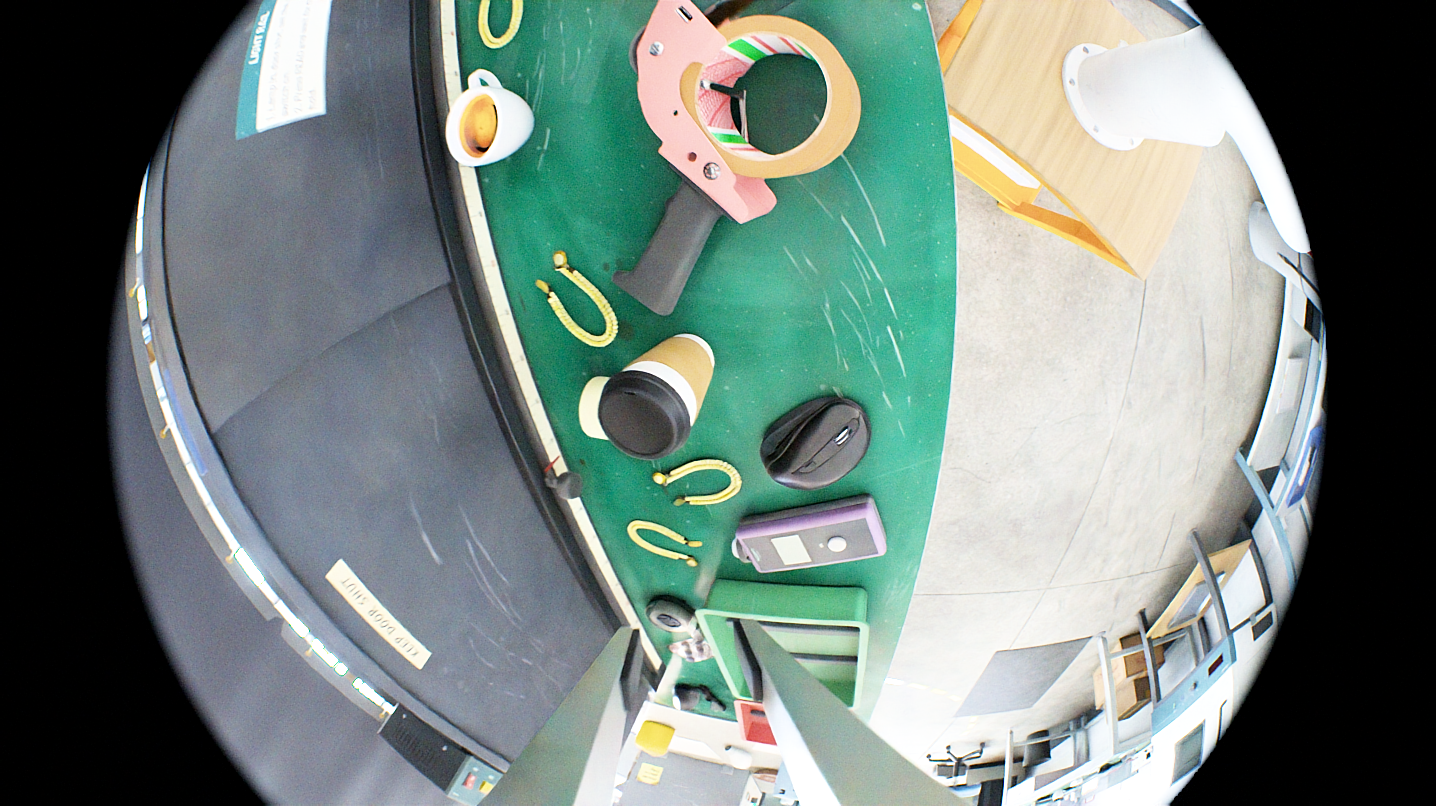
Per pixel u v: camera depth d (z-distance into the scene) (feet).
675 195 0.880
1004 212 2.689
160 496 0.442
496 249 1.228
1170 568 3.460
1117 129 0.760
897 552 1.366
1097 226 1.053
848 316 1.037
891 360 1.057
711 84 0.680
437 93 0.906
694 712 2.795
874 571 1.440
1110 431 3.132
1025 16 0.765
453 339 1.139
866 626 1.340
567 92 0.927
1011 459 3.656
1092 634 4.481
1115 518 3.509
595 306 1.232
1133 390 2.859
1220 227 1.665
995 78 0.952
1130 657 3.890
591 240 1.131
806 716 0.171
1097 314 2.735
